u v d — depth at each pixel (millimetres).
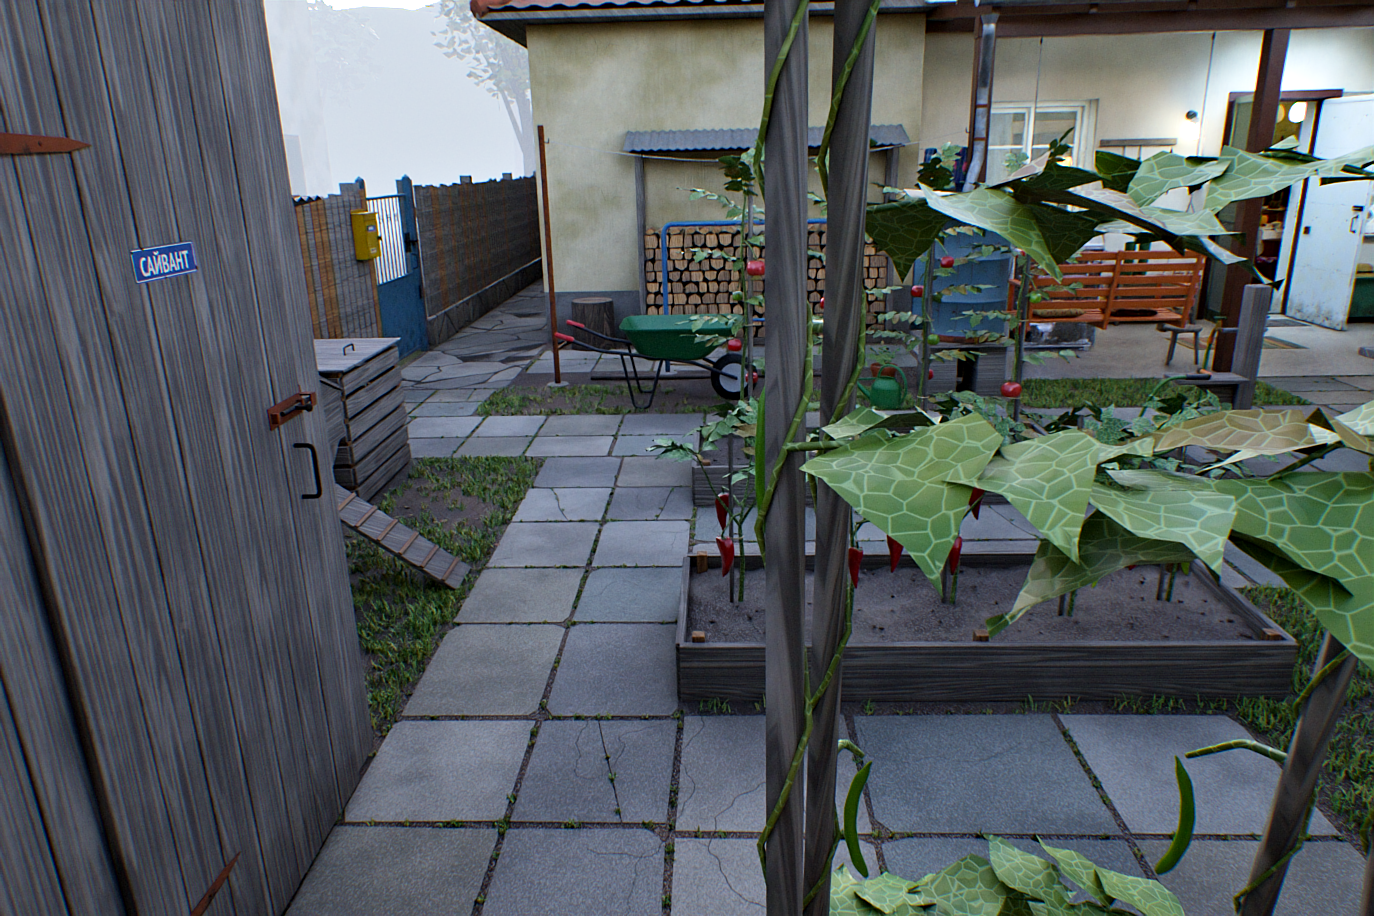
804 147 495
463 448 5650
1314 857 2244
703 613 3239
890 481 438
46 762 1413
